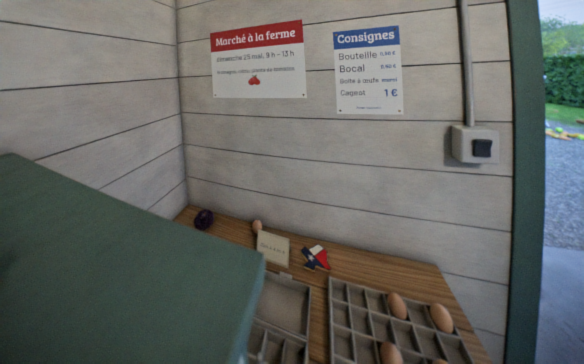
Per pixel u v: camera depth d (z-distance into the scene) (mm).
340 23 566
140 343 82
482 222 437
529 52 397
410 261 489
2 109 326
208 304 99
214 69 737
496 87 427
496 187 427
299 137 618
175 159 759
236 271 118
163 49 735
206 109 757
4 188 214
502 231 421
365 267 488
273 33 645
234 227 665
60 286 107
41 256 127
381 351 304
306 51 606
